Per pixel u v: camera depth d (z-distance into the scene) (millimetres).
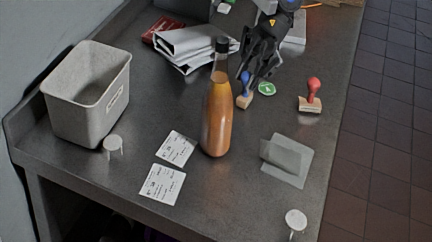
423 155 2459
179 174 948
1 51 895
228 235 853
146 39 1274
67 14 1074
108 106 972
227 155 999
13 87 952
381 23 3444
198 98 1129
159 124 1052
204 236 851
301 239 859
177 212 881
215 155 979
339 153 2422
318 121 1102
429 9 3665
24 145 974
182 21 1381
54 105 937
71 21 1095
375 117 2654
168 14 1404
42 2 979
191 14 1395
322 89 1194
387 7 3636
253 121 1084
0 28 878
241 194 924
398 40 3289
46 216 1082
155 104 1101
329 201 2184
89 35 1174
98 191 918
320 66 1268
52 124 976
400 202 2212
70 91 1044
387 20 3483
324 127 1088
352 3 1536
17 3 907
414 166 2395
